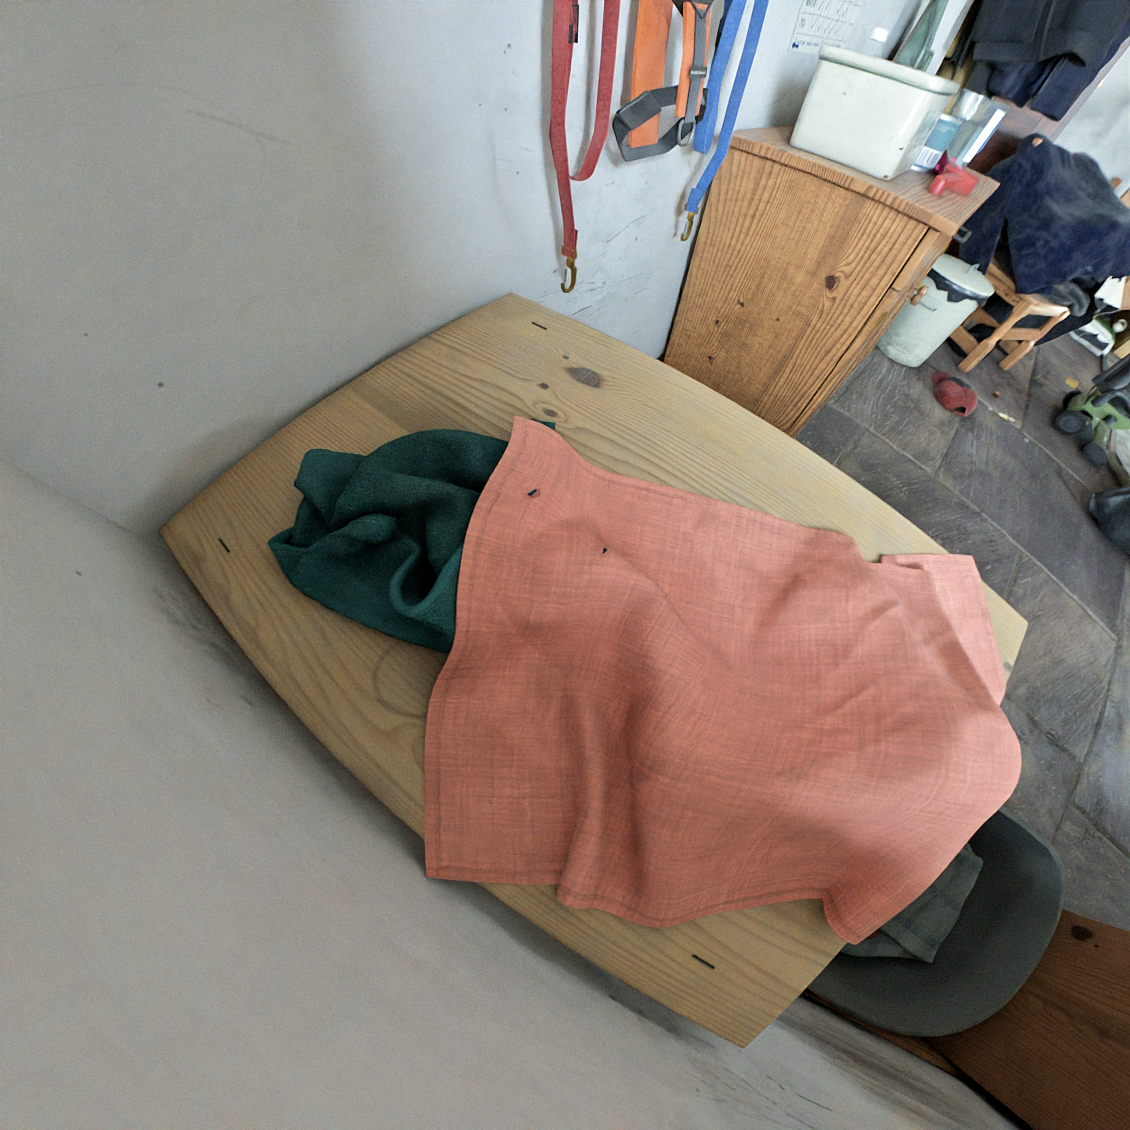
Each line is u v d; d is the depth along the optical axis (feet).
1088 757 2.826
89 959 0.241
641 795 0.952
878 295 1.949
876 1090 0.905
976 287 3.304
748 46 1.076
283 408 1.475
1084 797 2.675
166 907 0.368
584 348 1.646
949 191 1.599
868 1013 1.570
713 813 0.855
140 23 0.360
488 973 0.699
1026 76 2.031
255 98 0.609
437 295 1.594
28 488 0.804
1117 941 1.396
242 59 0.520
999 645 1.205
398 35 0.656
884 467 3.998
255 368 1.260
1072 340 5.676
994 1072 1.314
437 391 1.546
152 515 1.310
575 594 1.120
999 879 2.189
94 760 0.470
